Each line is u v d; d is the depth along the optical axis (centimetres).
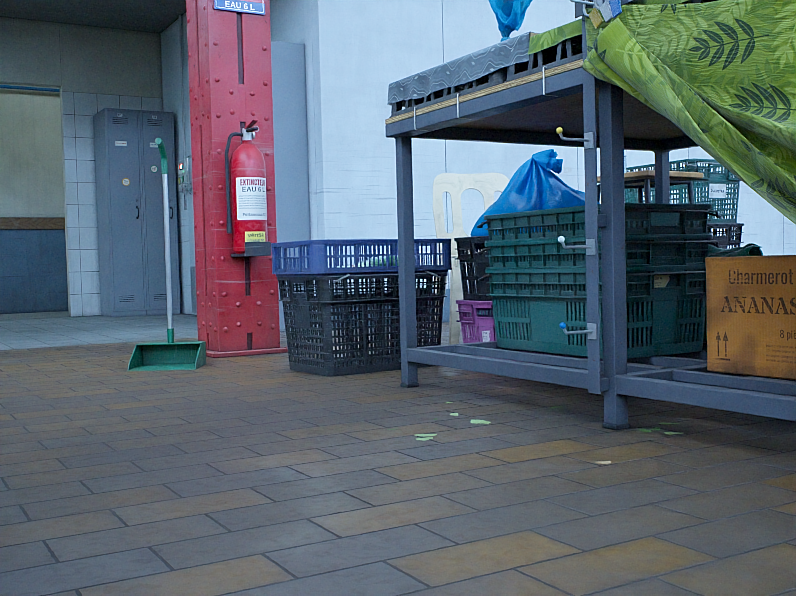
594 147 207.3
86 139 816.3
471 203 617.0
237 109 411.1
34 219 915.7
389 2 581.5
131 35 834.7
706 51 178.3
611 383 210.7
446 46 604.0
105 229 795.6
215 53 405.3
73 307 814.0
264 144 418.0
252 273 416.5
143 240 798.9
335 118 564.2
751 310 204.9
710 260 213.8
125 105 832.9
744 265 206.1
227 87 408.5
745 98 173.1
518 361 246.1
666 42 187.0
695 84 183.0
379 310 334.3
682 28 182.8
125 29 830.3
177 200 823.8
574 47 237.5
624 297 210.5
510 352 274.2
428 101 269.5
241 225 397.9
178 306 815.9
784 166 165.9
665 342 253.0
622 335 210.5
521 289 276.2
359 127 572.8
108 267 791.9
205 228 417.9
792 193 158.9
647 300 247.9
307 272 324.0
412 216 290.8
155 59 846.2
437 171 602.7
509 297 281.3
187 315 784.0
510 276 279.8
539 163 341.1
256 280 417.5
